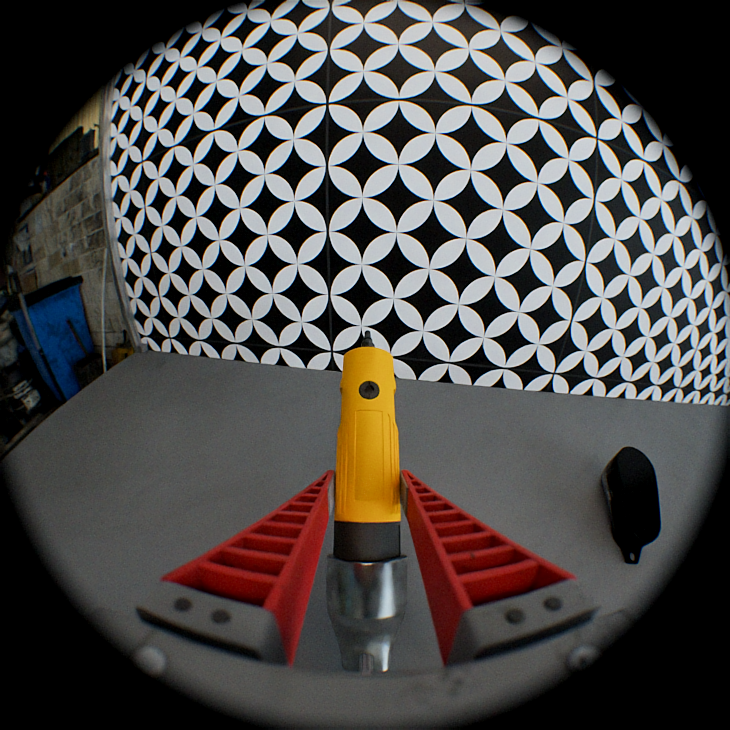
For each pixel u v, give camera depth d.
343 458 0.155
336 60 0.203
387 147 0.260
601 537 0.161
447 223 0.295
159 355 0.476
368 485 0.141
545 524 0.189
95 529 0.154
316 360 0.427
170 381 0.393
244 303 0.400
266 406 0.349
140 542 0.161
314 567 0.087
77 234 1.252
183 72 0.207
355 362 0.183
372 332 0.386
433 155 0.256
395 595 0.109
